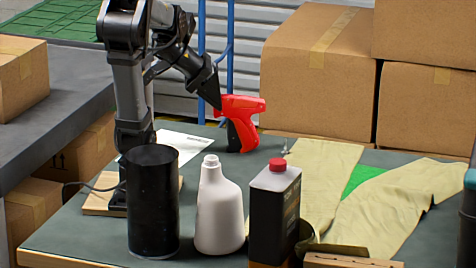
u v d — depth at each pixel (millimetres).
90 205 2061
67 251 1920
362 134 3286
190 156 2326
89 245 1942
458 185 2196
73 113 2250
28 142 2146
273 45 3278
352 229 2000
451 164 2265
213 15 4408
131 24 1911
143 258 1895
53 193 2334
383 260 1816
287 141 2416
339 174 2236
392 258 1911
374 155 2348
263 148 2377
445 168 2253
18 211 2238
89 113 2329
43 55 2347
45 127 2223
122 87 1996
